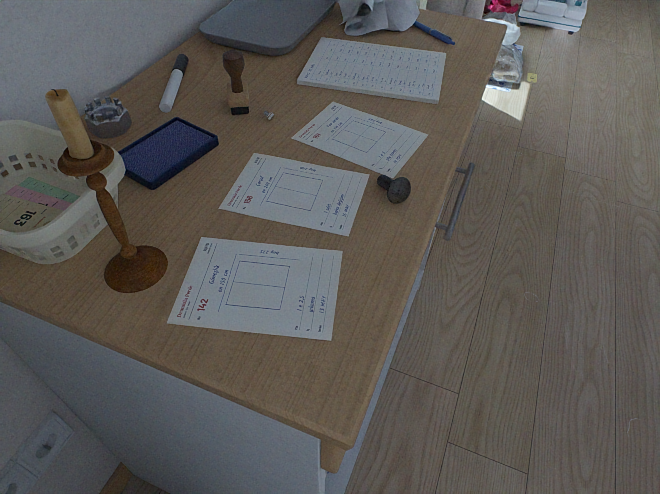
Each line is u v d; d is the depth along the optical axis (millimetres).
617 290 1458
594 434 1158
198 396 469
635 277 1495
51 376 673
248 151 591
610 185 1795
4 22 523
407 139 614
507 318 1380
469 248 1562
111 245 481
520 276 1487
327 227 503
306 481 534
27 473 752
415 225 510
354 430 362
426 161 585
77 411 786
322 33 819
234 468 629
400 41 805
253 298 440
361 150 596
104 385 588
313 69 720
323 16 835
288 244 487
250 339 411
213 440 568
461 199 662
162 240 487
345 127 629
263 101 669
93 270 459
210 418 507
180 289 445
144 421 642
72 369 595
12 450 723
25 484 757
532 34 2669
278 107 659
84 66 639
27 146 531
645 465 1112
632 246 1585
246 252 478
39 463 774
